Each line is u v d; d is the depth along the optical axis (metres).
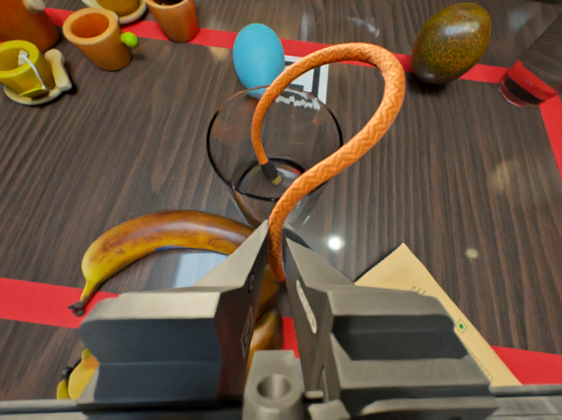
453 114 0.282
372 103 0.282
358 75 0.296
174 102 0.269
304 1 0.338
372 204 0.239
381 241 0.226
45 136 0.248
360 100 0.282
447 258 0.224
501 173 0.258
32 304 0.195
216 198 0.233
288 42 0.309
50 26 0.276
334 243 0.224
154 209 0.227
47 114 0.257
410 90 0.291
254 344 0.147
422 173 0.253
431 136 0.270
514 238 0.233
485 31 0.218
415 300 0.051
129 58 0.281
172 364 0.053
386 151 0.260
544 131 0.279
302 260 0.086
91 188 0.231
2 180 0.230
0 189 0.227
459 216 0.239
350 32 0.321
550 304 0.214
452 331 0.051
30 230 0.215
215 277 0.075
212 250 0.216
